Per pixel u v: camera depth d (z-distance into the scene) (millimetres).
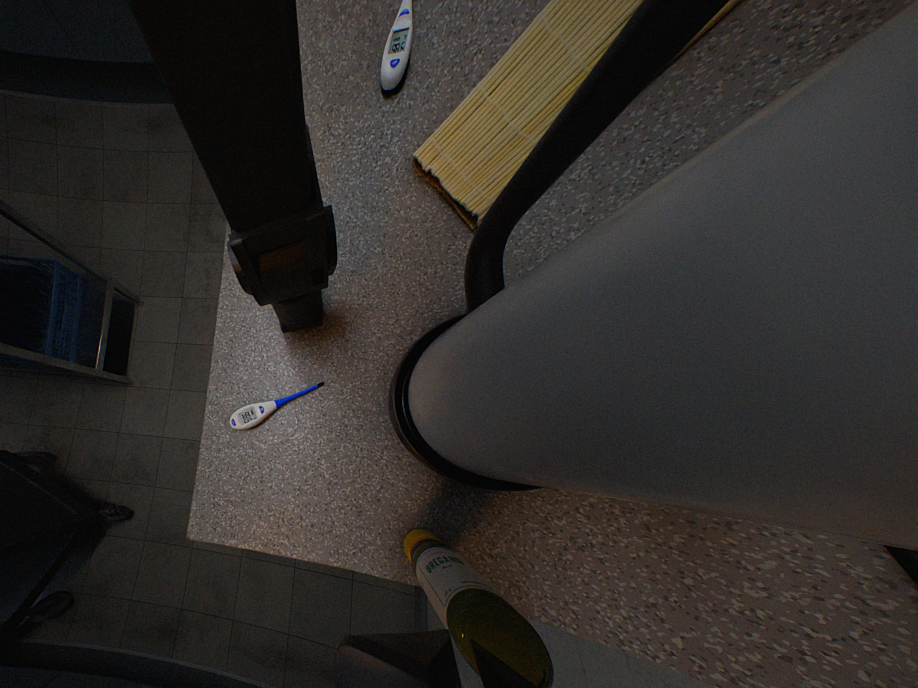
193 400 1303
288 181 114
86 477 1362
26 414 1461
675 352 68
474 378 129
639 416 78
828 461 65
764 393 63
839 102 62
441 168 254
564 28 251
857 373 57
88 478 1359
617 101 118
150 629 1215
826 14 234
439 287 254
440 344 177
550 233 243
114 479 1333
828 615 201
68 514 1126
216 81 89
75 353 1202
